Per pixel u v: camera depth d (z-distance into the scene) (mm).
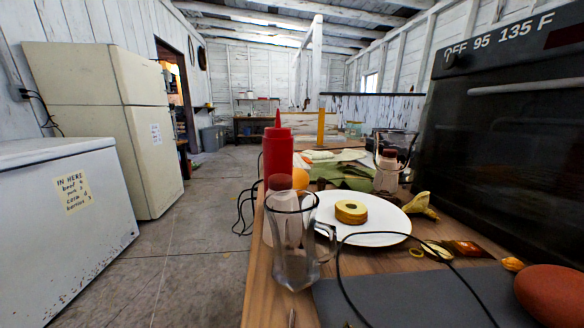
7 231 785
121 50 1398
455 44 347
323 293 215
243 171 3322
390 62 3816
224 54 5398
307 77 5790
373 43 4402
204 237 1598
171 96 12460
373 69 4259
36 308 875
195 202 2203
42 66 1347
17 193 818
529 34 249
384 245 268
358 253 281
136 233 1533
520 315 193
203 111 5075
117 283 1174
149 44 2797
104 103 1454
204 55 4970
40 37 1447
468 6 2241
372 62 4463
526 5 1817
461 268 249
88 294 1104
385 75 3985
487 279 233
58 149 978
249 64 5450
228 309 1022
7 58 1259
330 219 357
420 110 2936
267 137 311
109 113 1478
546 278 174
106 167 1268
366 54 4547
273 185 271
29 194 859
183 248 1471
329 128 1575
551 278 172
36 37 1422
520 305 202
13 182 806
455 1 2435
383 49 3886
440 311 196
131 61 1498
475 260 269
